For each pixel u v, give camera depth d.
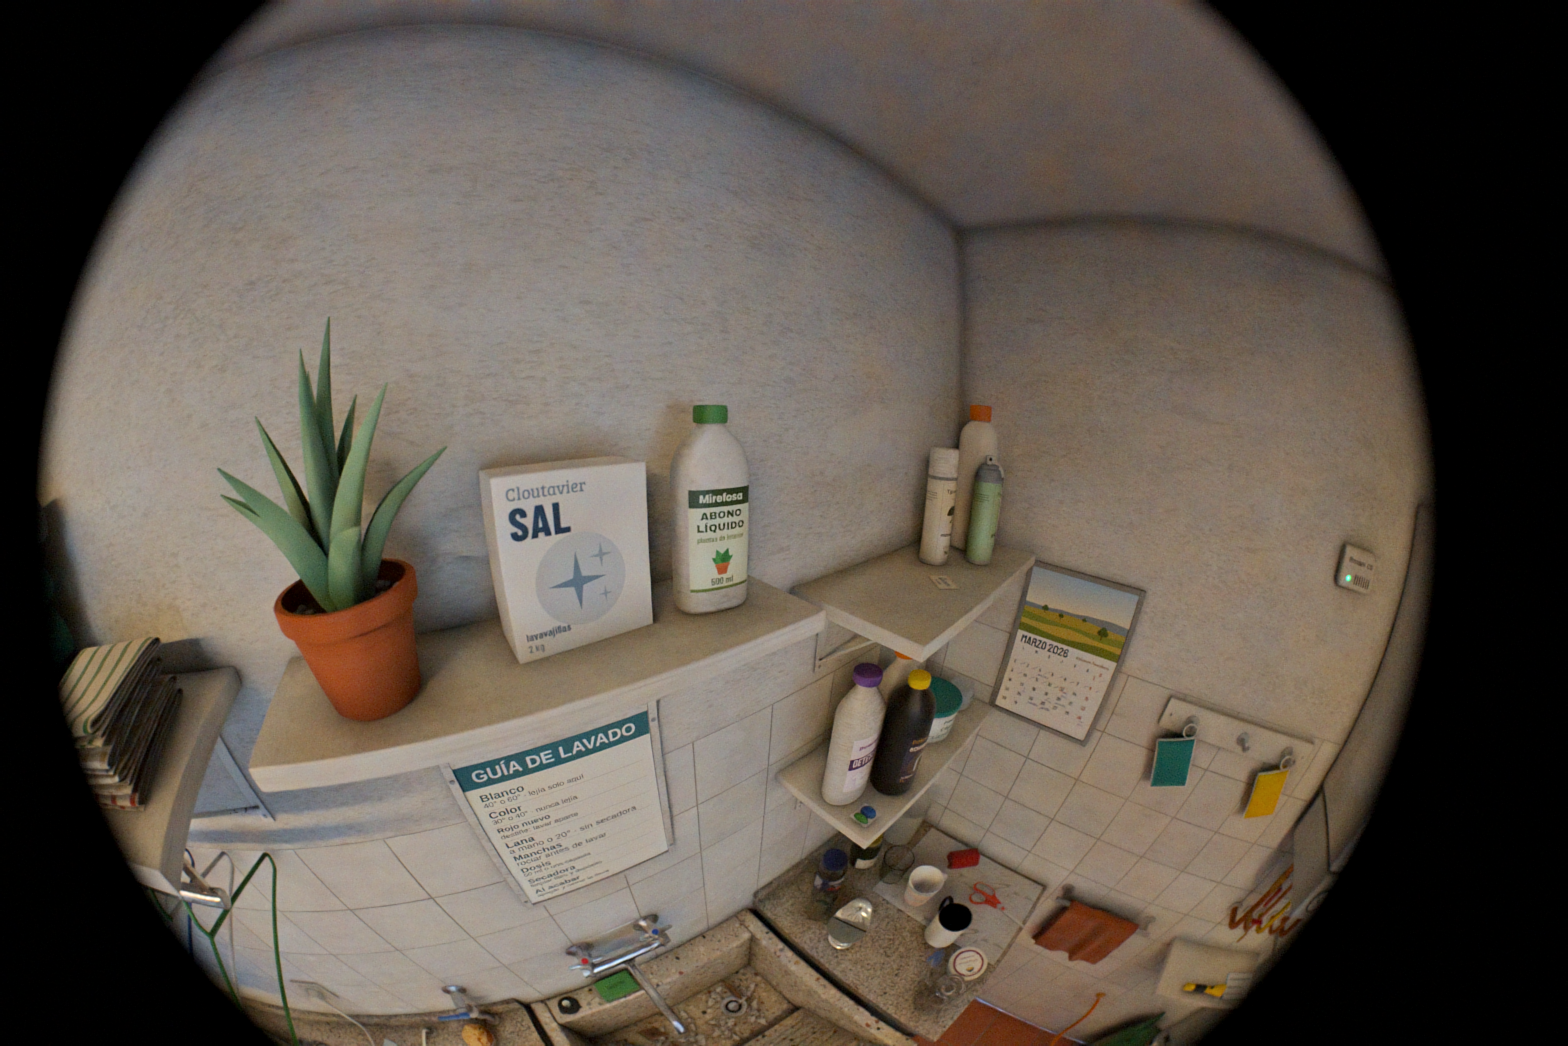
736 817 0.662
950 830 0.946
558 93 0.264
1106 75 0.157
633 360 0.400
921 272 0.678
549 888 0.436
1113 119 0.225
